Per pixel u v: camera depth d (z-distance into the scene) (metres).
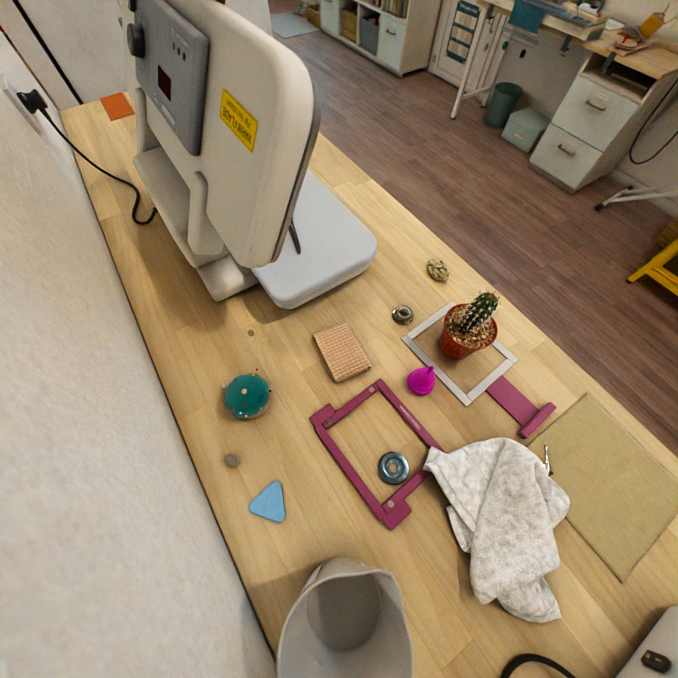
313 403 0.477
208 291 0.579
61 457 0.217
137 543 0.241
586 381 0.495
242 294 0.575
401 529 0.397
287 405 0.475
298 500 0.413
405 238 0.646
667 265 1.571
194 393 0.484
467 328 0.439
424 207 2.018
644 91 1.602
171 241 0.640
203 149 0.389
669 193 1.743
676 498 0.412
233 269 0.554
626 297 1.679
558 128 1.922
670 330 1.579
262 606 0.359
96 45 1.459
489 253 1.827
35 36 1.334
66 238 0.448
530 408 0.470
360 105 2.652
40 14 1.290
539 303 1.656
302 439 0.451
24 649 0.132
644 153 1.970
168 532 0.290
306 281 0.496
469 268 0.608
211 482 0.423
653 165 1.962
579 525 0.398
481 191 2.102
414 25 2.574
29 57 1.353
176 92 0.377
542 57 2.172
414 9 2.470
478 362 0.511
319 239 0.541
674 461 0.436
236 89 0.301
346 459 0.432
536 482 0.369
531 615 0.341
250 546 0.388
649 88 1.621
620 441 0.449
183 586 0.265
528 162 2.270
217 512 0.405
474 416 0.468
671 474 0.427
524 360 0.513
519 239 1.885
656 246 1.869
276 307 0.562
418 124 2.508
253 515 0.404
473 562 0.361
